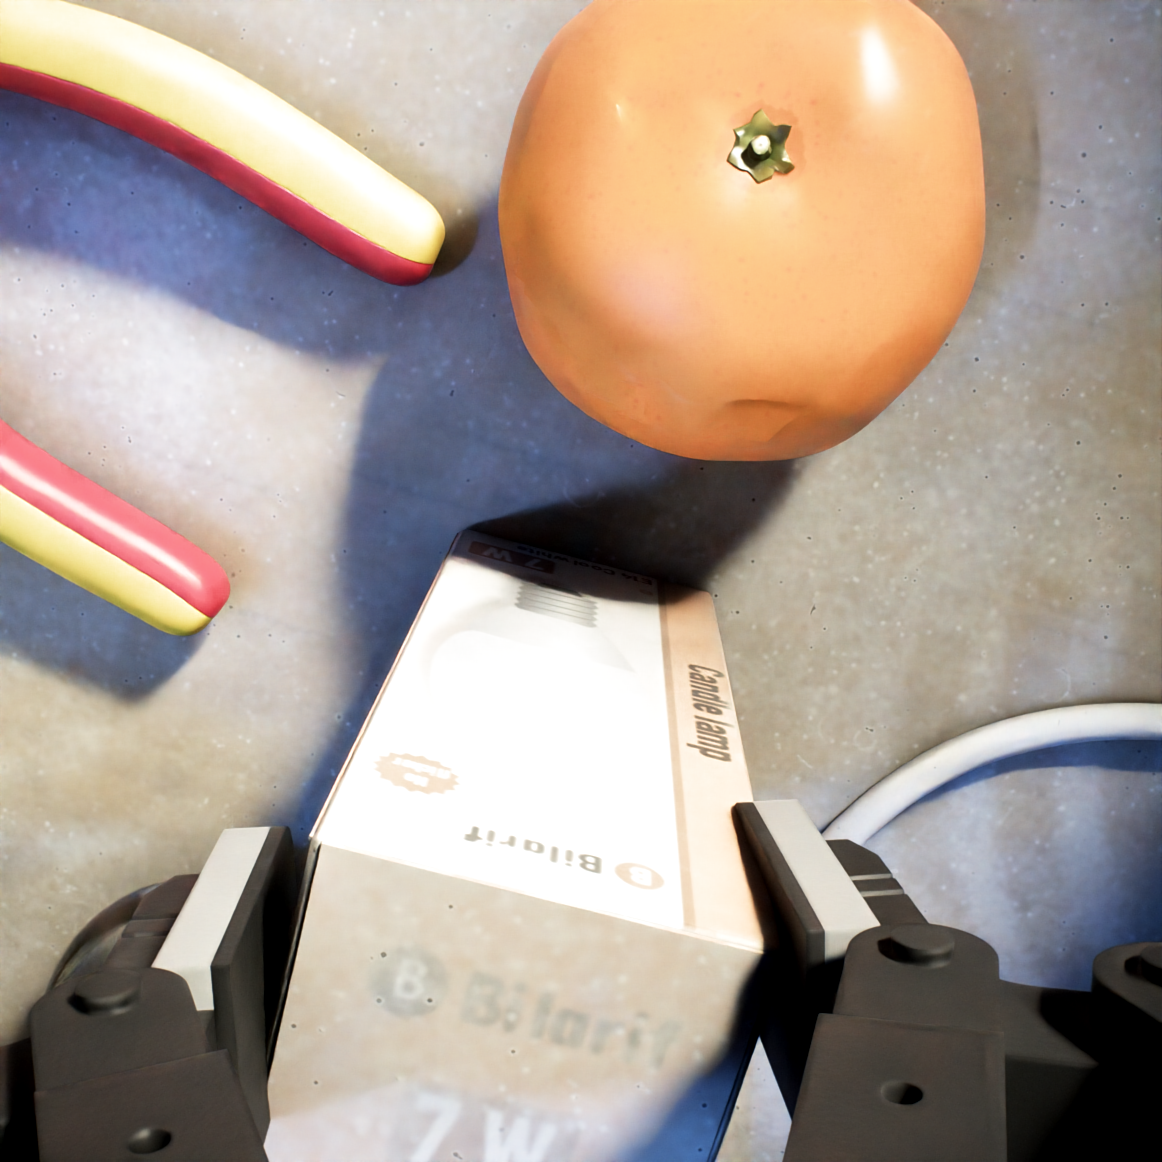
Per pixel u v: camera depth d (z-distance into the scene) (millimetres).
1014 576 236
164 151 221
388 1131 133
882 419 229
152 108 202
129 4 215
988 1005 104
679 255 175
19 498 221
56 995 110
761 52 174
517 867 129
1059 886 253
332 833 126
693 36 175
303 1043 131
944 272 182
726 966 127
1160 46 211
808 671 243
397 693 161
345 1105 132
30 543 224
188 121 203
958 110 179
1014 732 238
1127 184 217
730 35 174
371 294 226
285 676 246
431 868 125
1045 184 218
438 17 214
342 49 216
